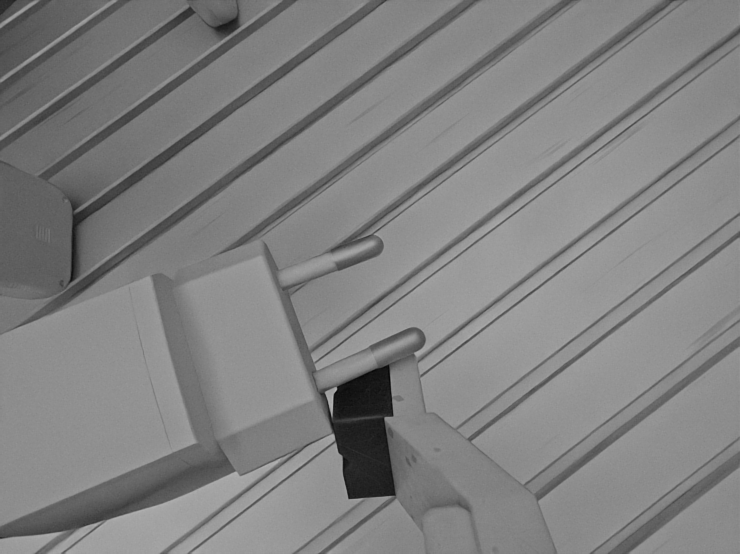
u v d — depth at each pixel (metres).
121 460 0.064
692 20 0.325
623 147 0.312
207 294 0.078
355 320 0.322
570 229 0.305
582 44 0.332
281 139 0.352
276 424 0.072
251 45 0.365
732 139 0.317
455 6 0.352
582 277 0.298
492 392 0.289
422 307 0.306
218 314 0.077
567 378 0.286
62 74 0.381
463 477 0.062
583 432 0.278
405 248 0.316
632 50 0.326
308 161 0.338
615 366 0.284
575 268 0.299
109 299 0.071
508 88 0.331
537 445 0.280
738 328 0.292
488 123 0.328
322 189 0.345
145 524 0.298
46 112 0.380
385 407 0.076
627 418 0.288
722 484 0.264
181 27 0.377
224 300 0.077
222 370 0.074
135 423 0.065
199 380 0.074
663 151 0.308
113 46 0.381
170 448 0.065
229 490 0.296
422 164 0.327
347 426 0.076
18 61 0.389
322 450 0.295
